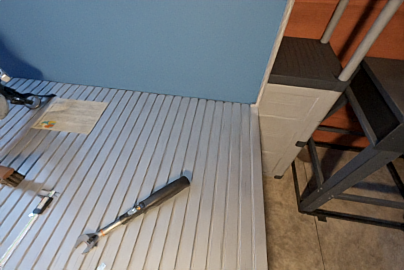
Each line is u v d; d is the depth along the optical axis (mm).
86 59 980
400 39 1179
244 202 706
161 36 838
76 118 947
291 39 1211
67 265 584
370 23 1144
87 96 1057
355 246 1362
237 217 672
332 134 1815
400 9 1076
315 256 1318
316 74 970
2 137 872
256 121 964
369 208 1533
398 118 817
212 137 893
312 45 1168
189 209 685
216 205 696
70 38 906
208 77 957
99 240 617
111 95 1062
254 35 781
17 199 693
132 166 788
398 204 1215
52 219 654
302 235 1398
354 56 859
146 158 814
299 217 1477
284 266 1278
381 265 1294
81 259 584
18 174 679
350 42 1234
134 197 708
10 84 1102
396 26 1135
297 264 1286
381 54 1256
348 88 1203
